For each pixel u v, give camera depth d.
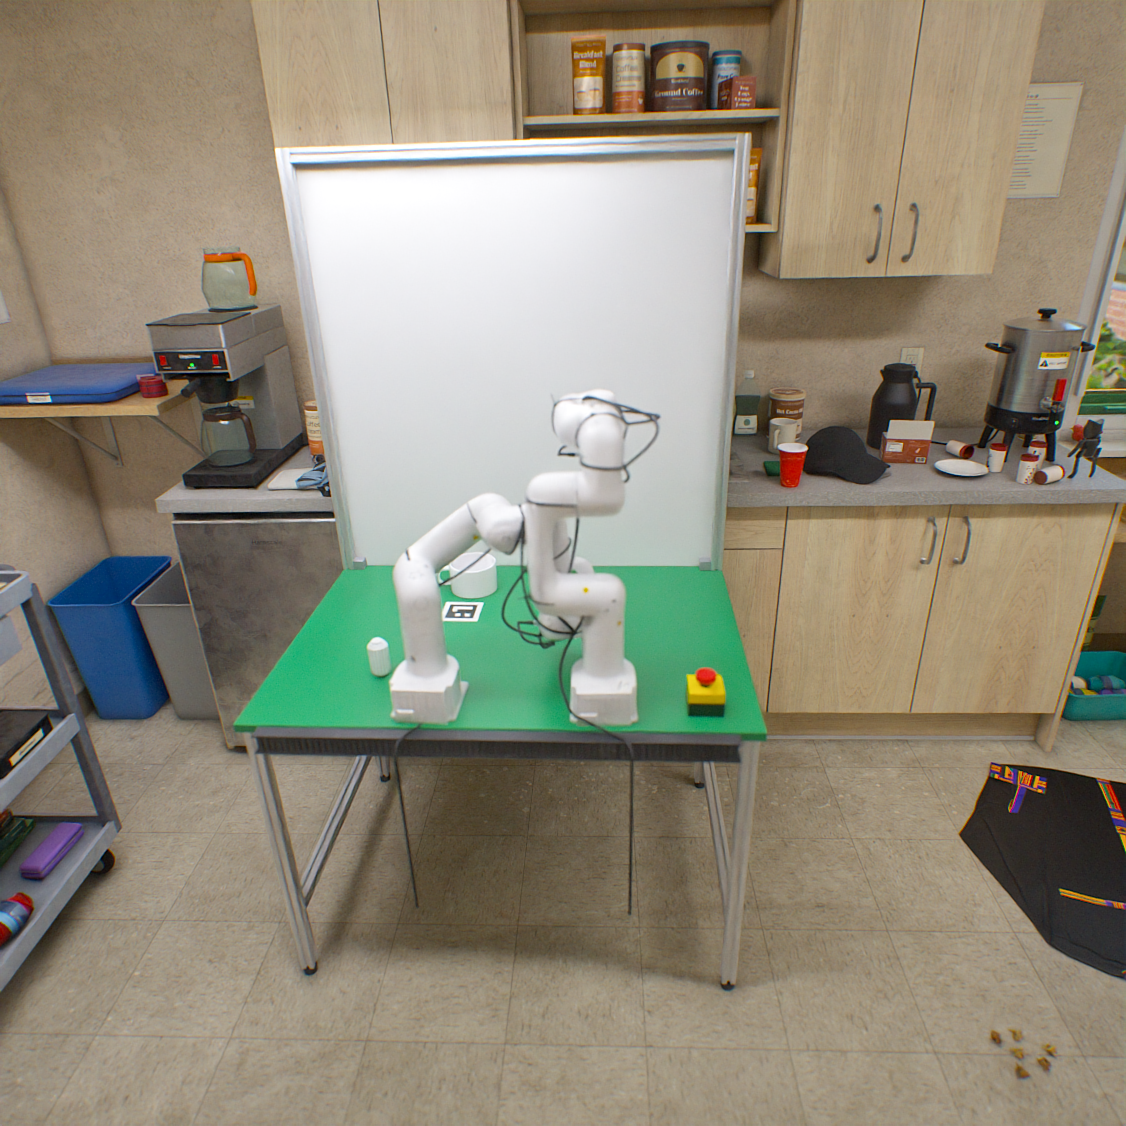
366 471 2.080
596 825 2.289
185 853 2.234
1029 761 2.490
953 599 2.307
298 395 2.709
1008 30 1.921
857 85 1.982
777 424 2.408
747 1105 1.582
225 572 2.318
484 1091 1.620
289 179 1.758
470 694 1.620
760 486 2.194
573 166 1.740
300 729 1.534
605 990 1.817
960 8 1.905
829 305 2.515
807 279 2.484
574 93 2.152
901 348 2.563
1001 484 2.157
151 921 2.025
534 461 2.040
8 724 1.884
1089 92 2.240
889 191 2.082
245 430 2.253
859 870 2.114
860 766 2.490
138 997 1.833
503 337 1.909
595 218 1.783
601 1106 1.588
